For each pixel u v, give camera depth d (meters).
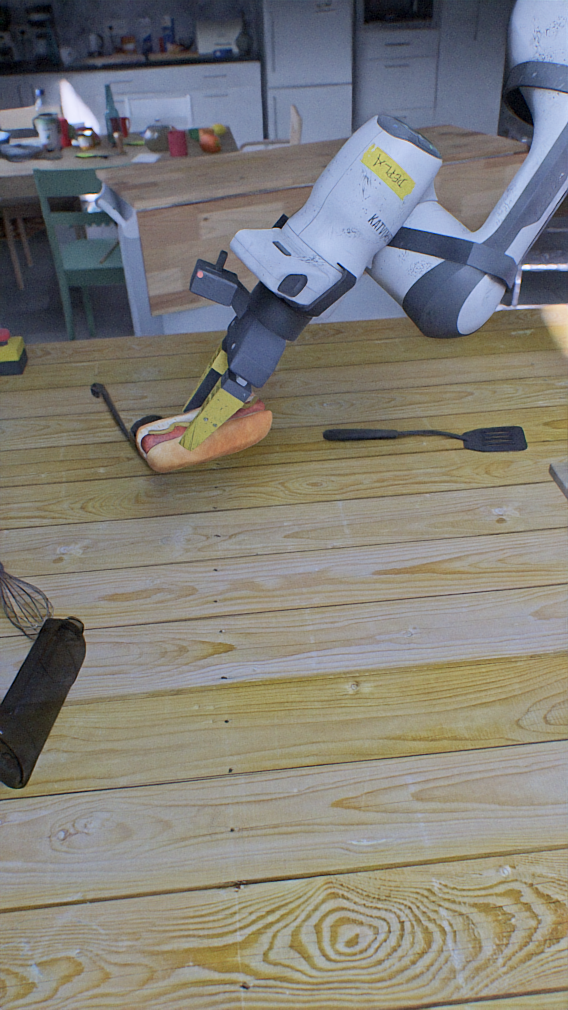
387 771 0.762
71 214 2.965
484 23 5.377
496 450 1.225
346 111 5.506
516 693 0.835
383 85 5.521
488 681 0.850
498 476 1.177
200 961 0.624
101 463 1.252
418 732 0.798
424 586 0.981
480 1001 0.593
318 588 0.985
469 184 2.507
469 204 2.546
